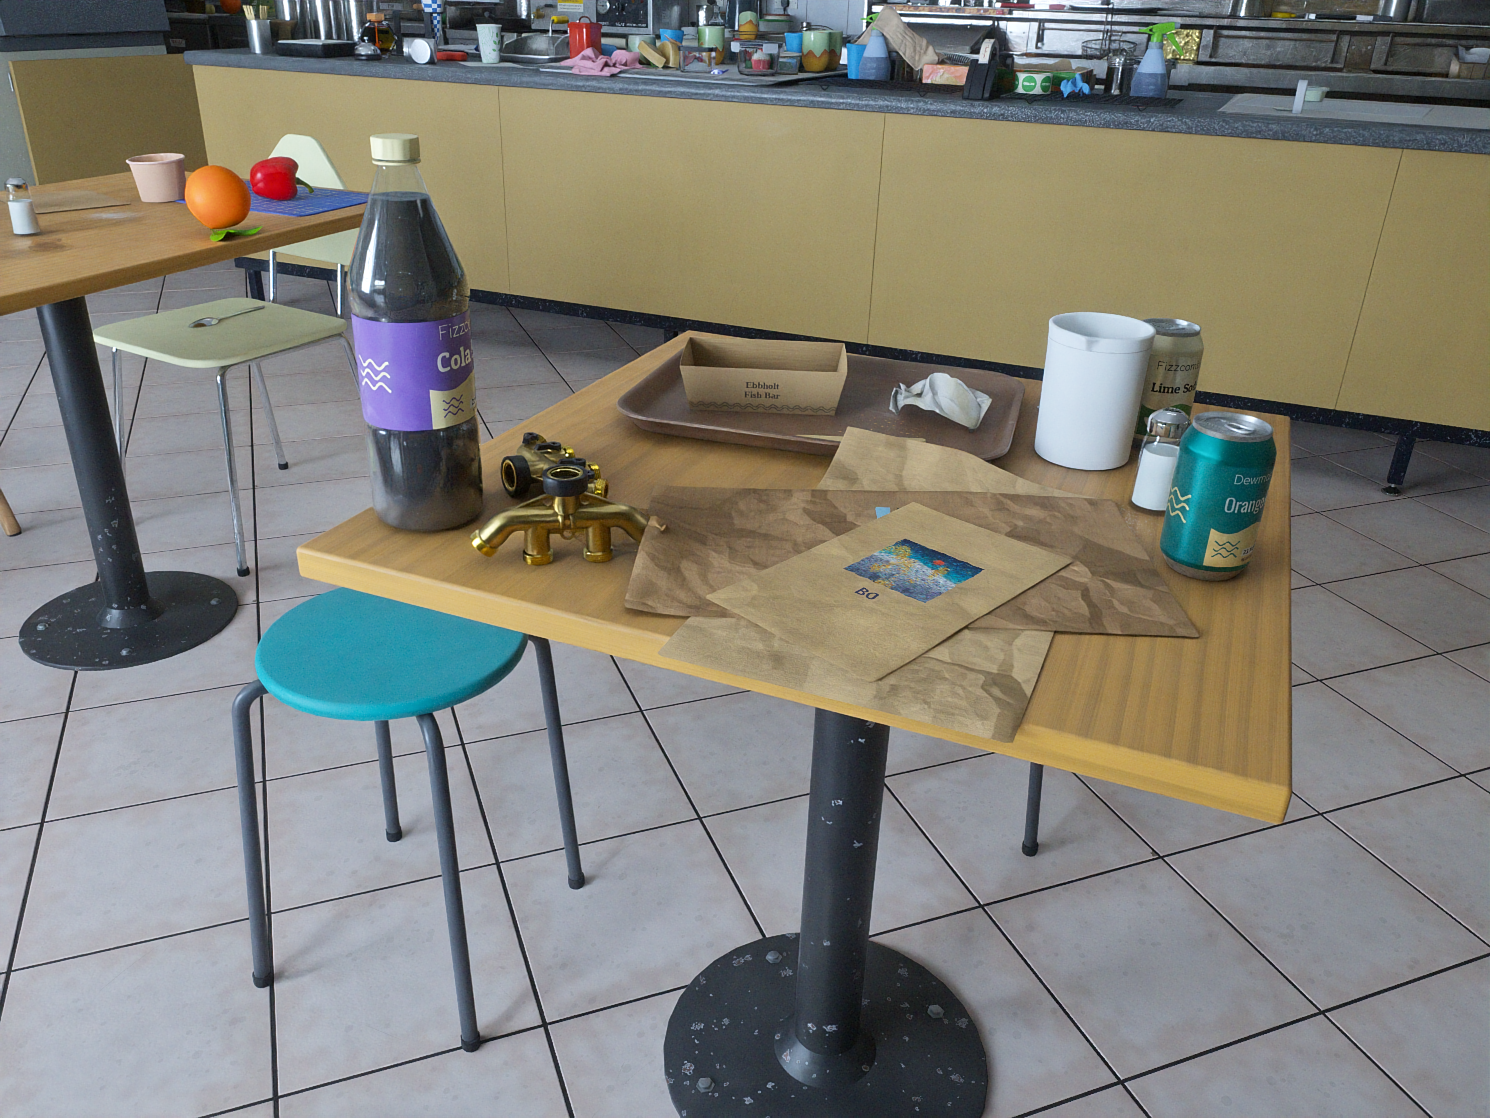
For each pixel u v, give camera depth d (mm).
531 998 1444
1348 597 2474
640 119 3336
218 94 3880
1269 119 2747
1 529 2587
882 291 3257
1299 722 2042
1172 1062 1386
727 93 3180
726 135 3256
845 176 3171
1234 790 662
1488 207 2630
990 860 1696
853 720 1132
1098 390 1036
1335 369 2884
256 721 1957
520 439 1105
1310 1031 1431
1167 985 1492
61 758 1851
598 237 3537
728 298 3448
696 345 1250
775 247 3329
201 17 6028
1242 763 670
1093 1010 1452
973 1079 1344
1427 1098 1349
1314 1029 1434
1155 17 4711
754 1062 1353
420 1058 1361
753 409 1179
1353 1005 1471
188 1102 1299
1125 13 4764
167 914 1554
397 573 856
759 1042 1378
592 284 3609
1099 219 2961
